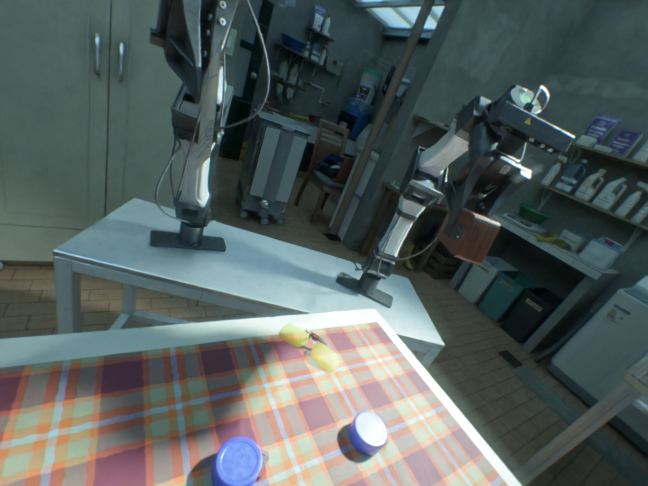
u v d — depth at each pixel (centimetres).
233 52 163.7
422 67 232.6
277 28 401.5
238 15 155.9
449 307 269.3
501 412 176.7
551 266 280.1
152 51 117.6
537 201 291.8
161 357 46.2
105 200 145.0
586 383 213.3
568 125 274.2
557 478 150.3
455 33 219.0
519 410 184.0
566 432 105.1
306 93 466.4
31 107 110.8
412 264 325.6
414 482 43.8
